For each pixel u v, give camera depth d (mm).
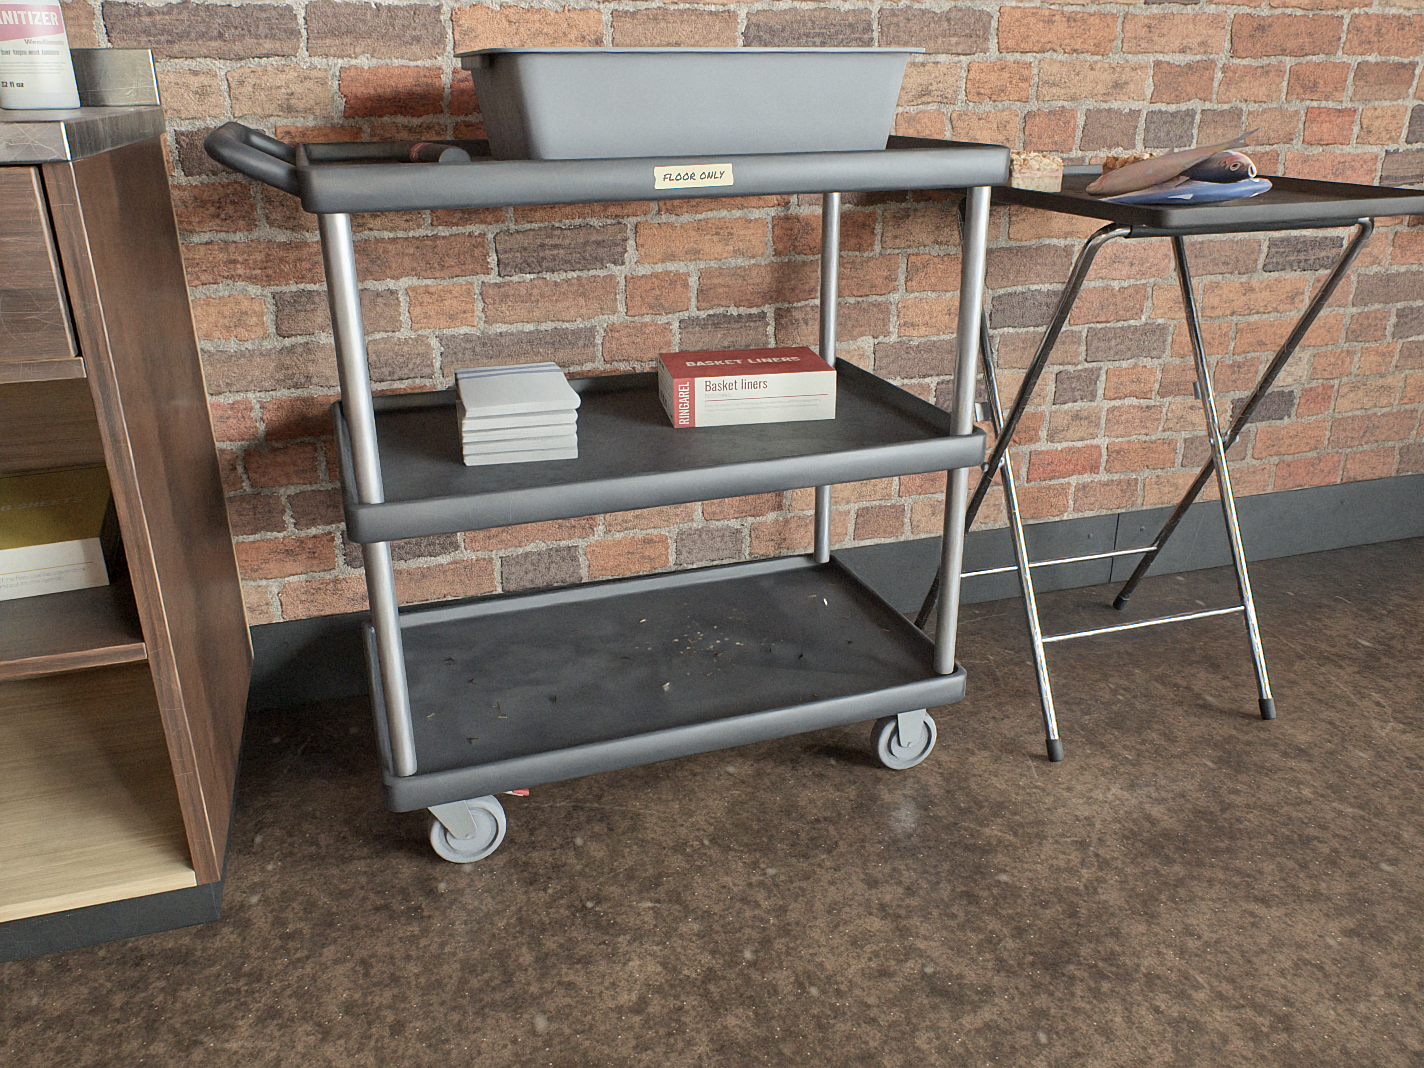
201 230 1576
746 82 1268
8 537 1288
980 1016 1232
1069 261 2000
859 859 1481
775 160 1238
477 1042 1204
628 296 1788
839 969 1299
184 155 1538
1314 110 2041
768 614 1818
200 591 1392
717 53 1242
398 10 1553
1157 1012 1236
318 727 1793
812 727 1526
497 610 1825
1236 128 2006
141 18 1469
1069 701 1851
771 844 1511
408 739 1354
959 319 1417
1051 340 1525
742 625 1783
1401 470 2417
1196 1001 1250
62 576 1287
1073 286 1460
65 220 1021
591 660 1679
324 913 1392
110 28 1463
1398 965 1298
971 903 1401
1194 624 2107
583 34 1634
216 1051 1195
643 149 1267
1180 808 1579
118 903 1333
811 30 1727
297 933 1360
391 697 1327
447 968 1304
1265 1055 1180
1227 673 1933
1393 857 1477
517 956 1322
